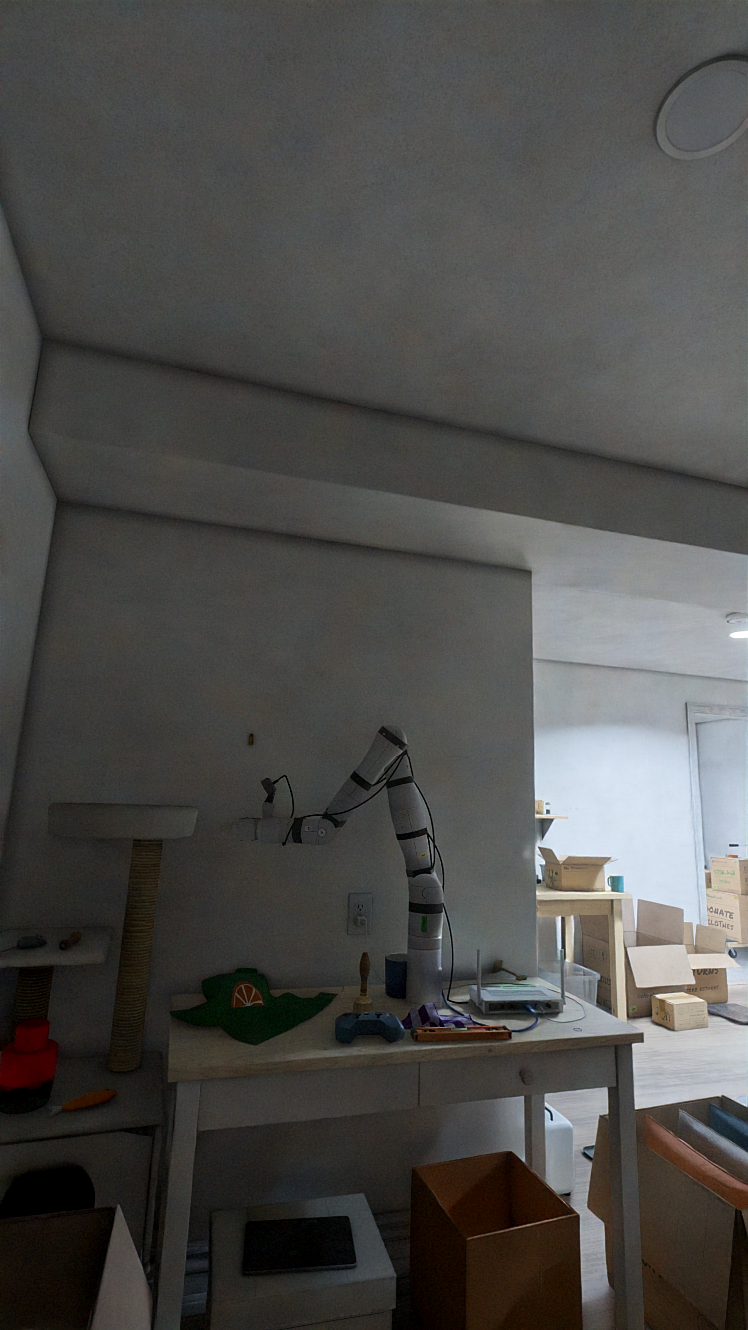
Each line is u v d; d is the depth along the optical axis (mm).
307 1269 1408
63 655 1844
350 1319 1374
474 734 2170
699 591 2520
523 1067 1491
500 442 1947
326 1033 1484
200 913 1819
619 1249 1490
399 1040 1443
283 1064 1324
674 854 4928
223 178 1168
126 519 1970
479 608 2268
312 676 2045
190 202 1218
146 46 965
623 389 1717
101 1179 1272
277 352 1621
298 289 1417
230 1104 1305
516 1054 1492
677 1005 3833
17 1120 1287
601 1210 1739
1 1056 1336
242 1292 1344
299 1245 1476
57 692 1821
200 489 1820
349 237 1281
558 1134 2167
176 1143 1260
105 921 1747
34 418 1560
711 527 2129
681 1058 3389
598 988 4294
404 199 1196
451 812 2093
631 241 1268
